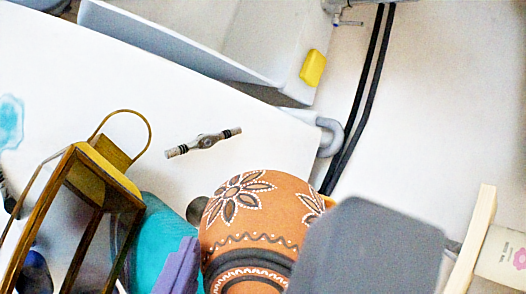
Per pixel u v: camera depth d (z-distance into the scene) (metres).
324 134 0.788
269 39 0.808
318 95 0.832
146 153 0.452
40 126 0.343
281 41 0.773
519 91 0.415
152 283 0.290
